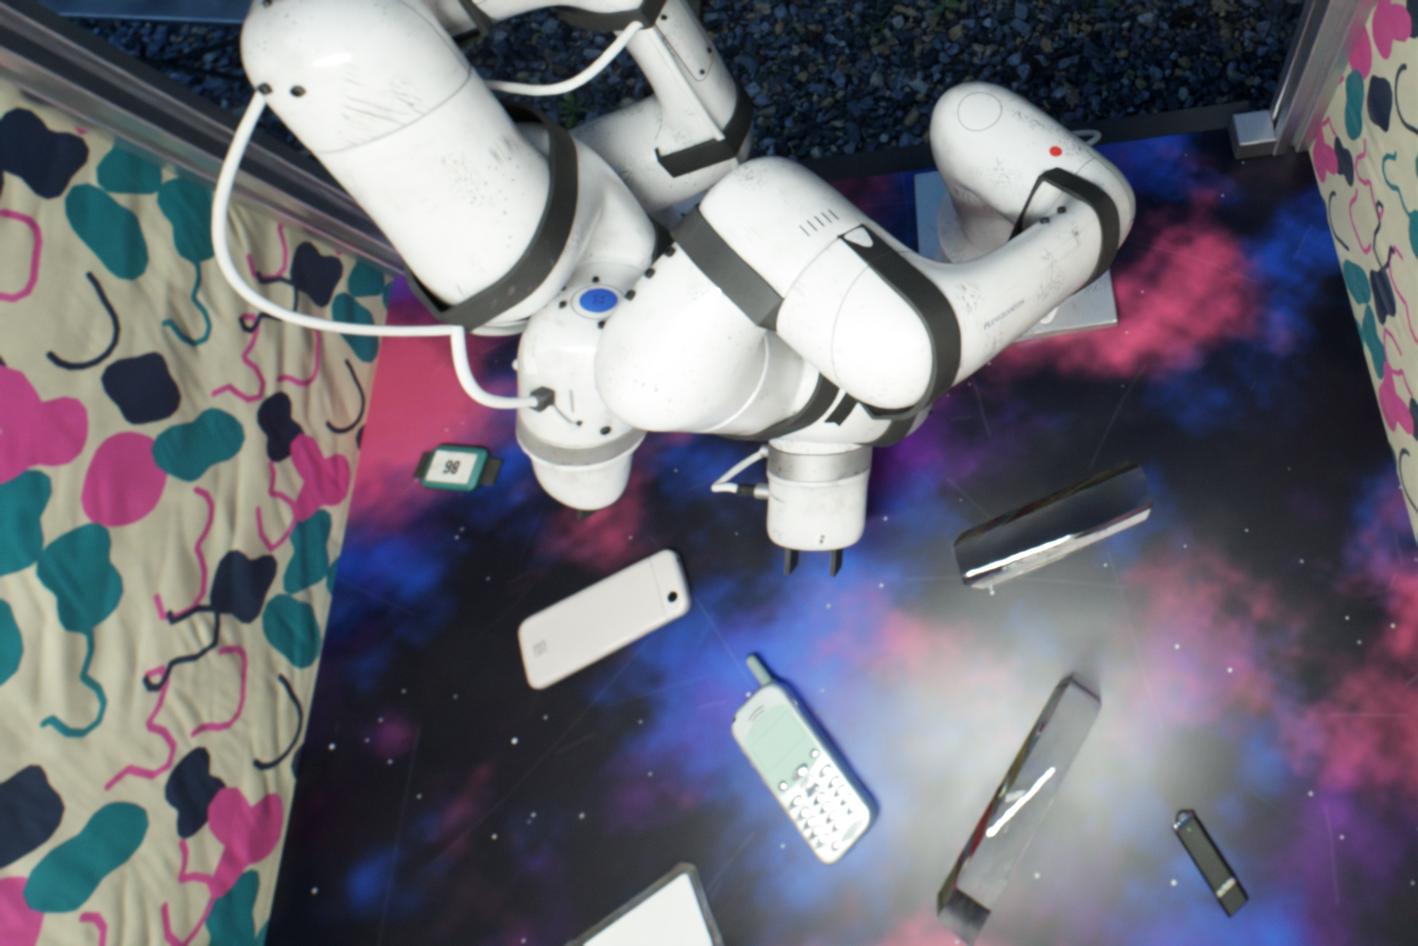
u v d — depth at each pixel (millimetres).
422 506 837
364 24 448
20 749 561
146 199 685
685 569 818
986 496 849
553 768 752
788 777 733
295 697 755
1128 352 910
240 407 740
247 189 755
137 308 667
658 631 796
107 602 621
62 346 614
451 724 764
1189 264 951
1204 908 719
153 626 649
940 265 535
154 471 664
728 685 779
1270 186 991
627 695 775
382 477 847
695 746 760
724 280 507
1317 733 772
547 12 1978
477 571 814
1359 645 801
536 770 751
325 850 725
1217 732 771
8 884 546
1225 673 790
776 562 821
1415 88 709
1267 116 988
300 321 558
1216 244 961
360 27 447
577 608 789
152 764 636
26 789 561
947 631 800
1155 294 936
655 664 785
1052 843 736
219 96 1878
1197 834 733
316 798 740
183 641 669
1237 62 1957
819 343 500
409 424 868
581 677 780
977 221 778
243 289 539
